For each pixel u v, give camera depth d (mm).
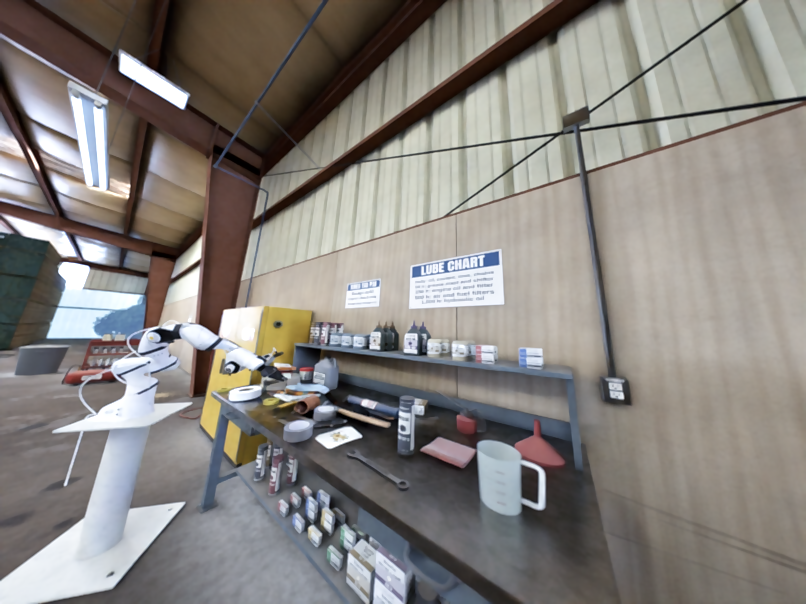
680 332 780
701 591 661
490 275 1221
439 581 457
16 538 1061
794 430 622
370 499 536
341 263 2111
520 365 843
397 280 1635
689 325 771
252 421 975
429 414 1106
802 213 680
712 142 821
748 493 646
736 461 667
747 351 692
